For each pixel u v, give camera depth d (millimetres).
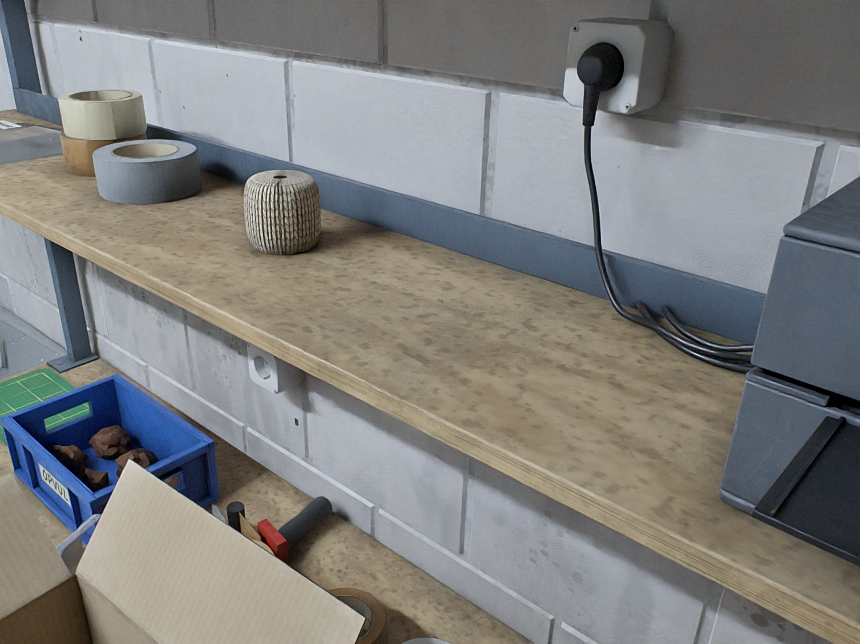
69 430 1291
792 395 372
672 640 838
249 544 702
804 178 597
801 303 354
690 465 454
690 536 398
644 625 858
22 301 1867
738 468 403
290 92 976
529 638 998
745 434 394
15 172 1003
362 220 850
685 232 677
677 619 824
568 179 739
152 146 957
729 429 490
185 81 1113
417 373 546
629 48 604
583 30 625
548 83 720
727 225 650
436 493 1030
